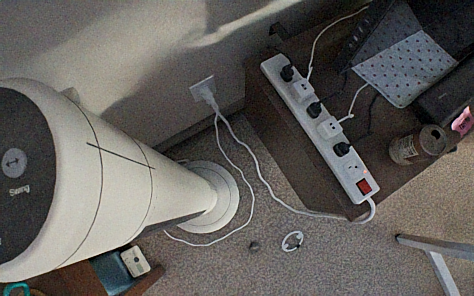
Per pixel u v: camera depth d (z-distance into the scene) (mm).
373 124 574
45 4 302
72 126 151
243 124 1121
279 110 587
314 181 660
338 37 620
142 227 269
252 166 1085
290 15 661
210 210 954
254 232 1033
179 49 565
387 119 575
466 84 526
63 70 430
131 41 464
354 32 400
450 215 1008
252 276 997
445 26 608
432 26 609
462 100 519
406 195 1036
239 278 997
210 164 1076
